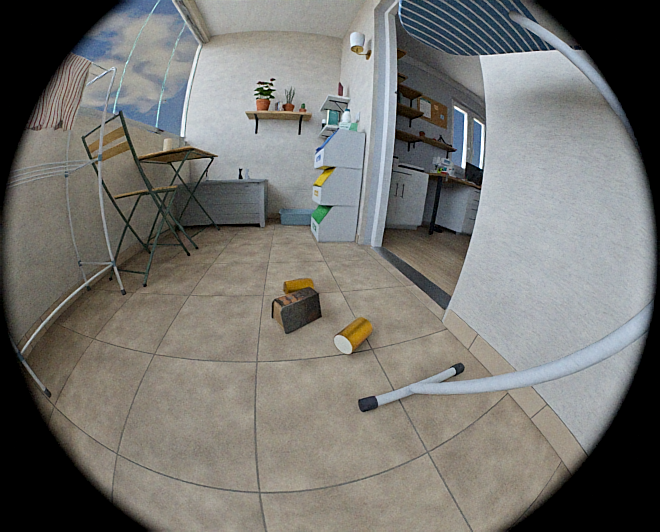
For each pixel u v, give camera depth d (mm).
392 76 939
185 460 149
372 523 87
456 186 2170
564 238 207
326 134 1782
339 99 1448
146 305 534
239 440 233
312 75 1617
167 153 871
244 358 439
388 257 1225
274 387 372
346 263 1098
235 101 1562
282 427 281
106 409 136
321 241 1440
